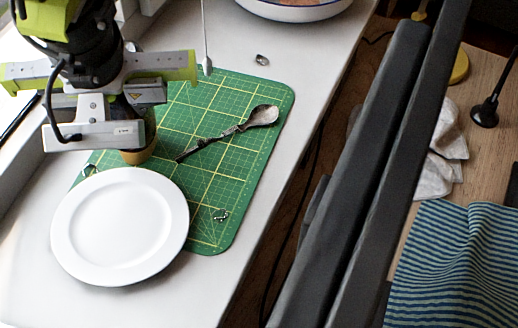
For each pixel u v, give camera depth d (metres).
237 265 0.575
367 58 0.882
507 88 0.862
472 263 0.671
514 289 0.687
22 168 0.601
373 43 0.873
